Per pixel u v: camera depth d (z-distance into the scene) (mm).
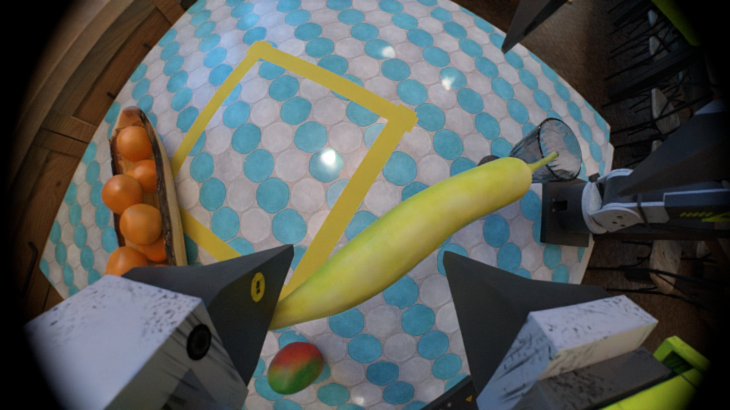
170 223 242
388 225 82
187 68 323
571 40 1419
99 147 293
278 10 348
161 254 245
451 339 323
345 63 346
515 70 378
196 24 332
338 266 78
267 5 347
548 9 61
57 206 312
